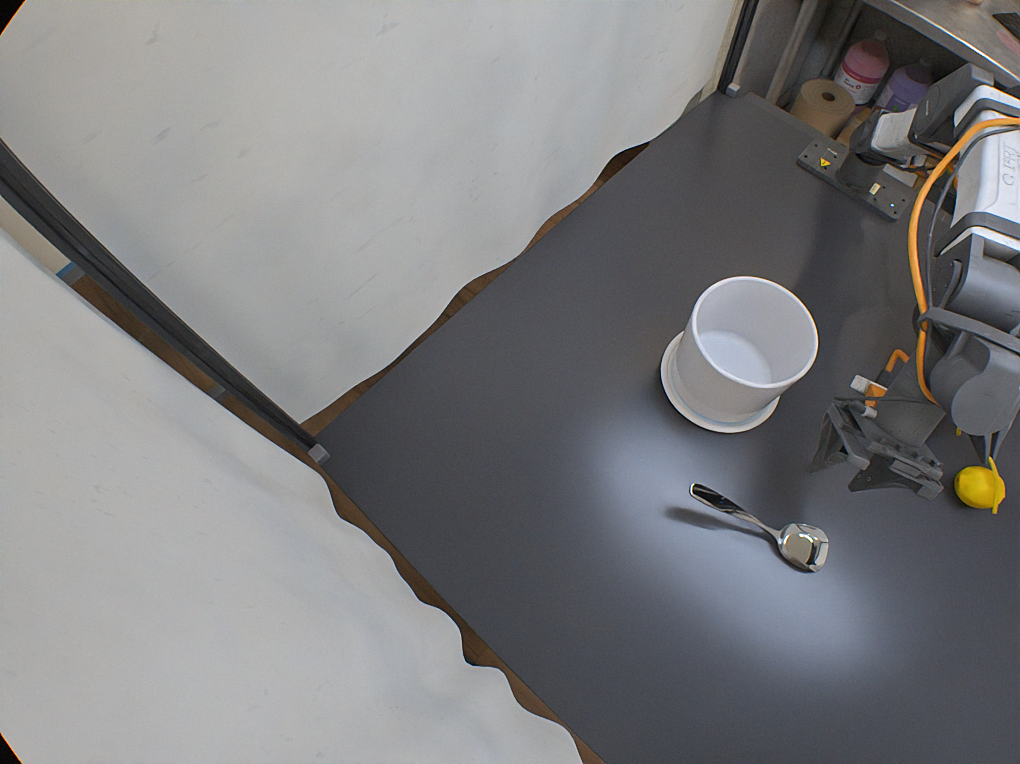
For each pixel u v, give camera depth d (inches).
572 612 24.72
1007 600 24.11
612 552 25.79
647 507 26.64
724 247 33.03
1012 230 16.59
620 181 35.34
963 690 22.54
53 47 10.09
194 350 17.75
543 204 32.36
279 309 21.65
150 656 4.51
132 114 12.67
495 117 23.36
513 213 29.52
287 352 23.79
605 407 28.84
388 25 16.84
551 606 24.84
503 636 24.34
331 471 27.64
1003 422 15.67
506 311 31.39
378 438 28.33
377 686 10.60
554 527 26.31
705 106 38.33
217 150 15.10
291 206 18.39
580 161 31.83
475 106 22.26
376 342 27.78
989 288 16.48
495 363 30.02
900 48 69.39
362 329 26.20
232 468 14.10
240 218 17.38
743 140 36.87
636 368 29.75
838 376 29.36
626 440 28.07
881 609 24.32
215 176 15.67
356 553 19.81
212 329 19.86
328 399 28.72
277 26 13.83
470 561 25.72
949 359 16.99
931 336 17.73
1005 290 16.36
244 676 5.89
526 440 28.15
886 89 67.77
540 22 21.62
